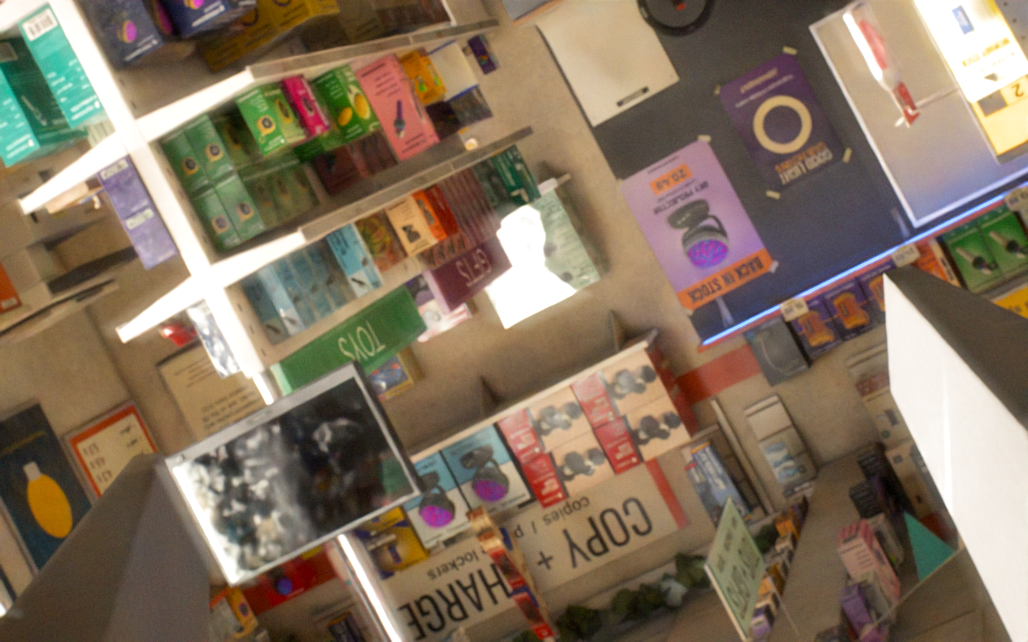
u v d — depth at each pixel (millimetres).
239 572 3852
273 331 3947
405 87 4742
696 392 7092
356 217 4121
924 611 5688
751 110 6916
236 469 3827
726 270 7010
